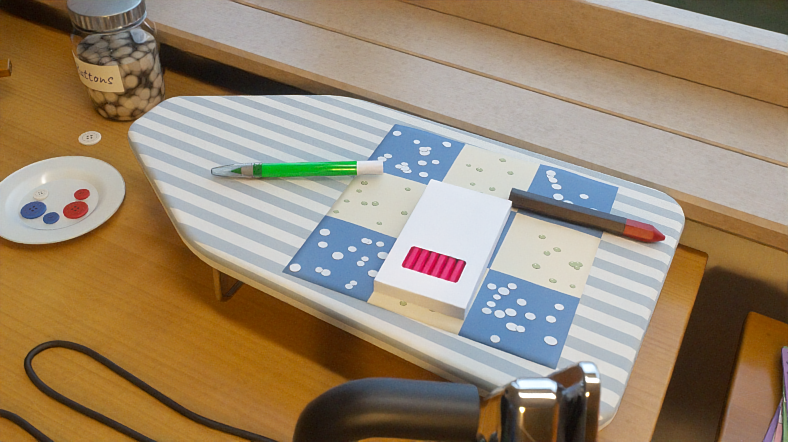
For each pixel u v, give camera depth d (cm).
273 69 77.5
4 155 75.1
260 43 79.6
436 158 64.2
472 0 82.8
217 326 60.3
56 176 71.9
